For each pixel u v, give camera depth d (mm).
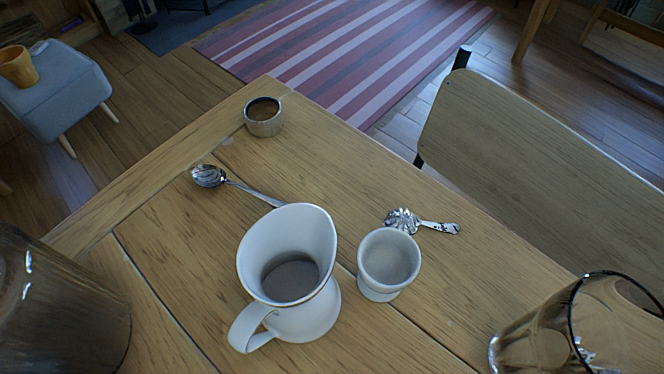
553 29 2001
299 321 230
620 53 1884
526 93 1589
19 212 1170
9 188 1207
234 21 1953
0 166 1310
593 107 1551
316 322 241
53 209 1183
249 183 356
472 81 419
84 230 319
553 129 367
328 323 259
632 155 1363
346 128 402
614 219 353
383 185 355
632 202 328
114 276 292
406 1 2099
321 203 343
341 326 273
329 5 2046
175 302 281
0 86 1105
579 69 1744
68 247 307
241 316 190
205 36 1862
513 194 451
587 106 1553
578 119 1492
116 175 1283
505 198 465
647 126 1481
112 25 1880
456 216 334
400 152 1354
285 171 365
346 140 391
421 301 285
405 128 1430
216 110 420
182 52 1772
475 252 311
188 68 1683
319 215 217
